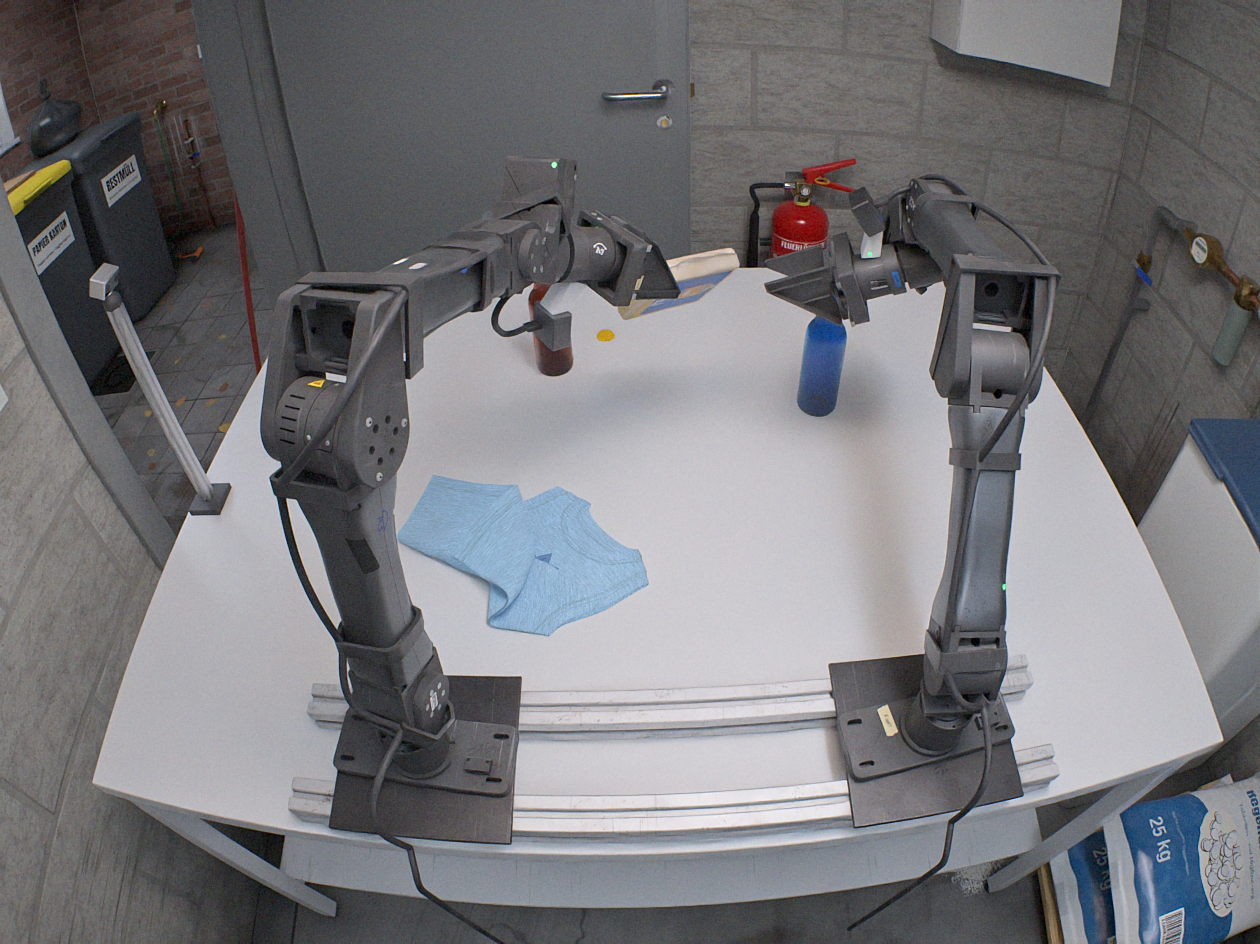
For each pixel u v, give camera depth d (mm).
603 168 1620
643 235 736
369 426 431
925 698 613
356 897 1251
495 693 726
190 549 933
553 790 692
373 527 482
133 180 2721
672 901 1064
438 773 646
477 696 723
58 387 808
